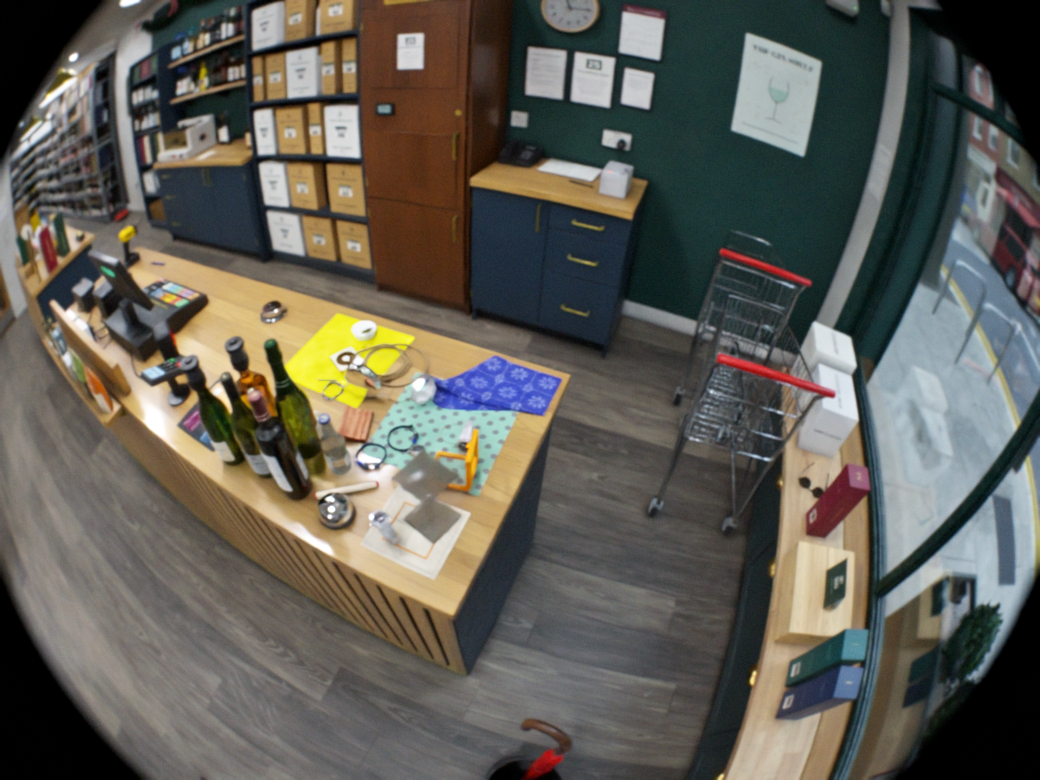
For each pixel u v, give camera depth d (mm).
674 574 1810
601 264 2364
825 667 846
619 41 1971
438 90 2049
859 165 1834
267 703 1238
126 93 3201
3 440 1667
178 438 1040
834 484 1322
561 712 1374
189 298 1392
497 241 2501
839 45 1440
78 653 958
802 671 955
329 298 3049
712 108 2041
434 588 856
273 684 1310
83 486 1721
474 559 910
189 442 1037
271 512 934
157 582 1490
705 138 2168
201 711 1099
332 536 914
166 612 1397
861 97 1575
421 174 2405
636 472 2195
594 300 2516
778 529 1526
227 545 1727
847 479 1237
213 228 3321
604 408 2479
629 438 2342
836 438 1602
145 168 3601
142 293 1153
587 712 1373
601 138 2400
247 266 3346
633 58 2021
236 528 1313
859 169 1849
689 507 2056
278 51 2466
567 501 2069
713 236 2514
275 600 1588
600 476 2173
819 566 1219
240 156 2790
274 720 1188
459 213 2493
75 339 1218
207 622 1432
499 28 1986
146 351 1223
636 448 2298
